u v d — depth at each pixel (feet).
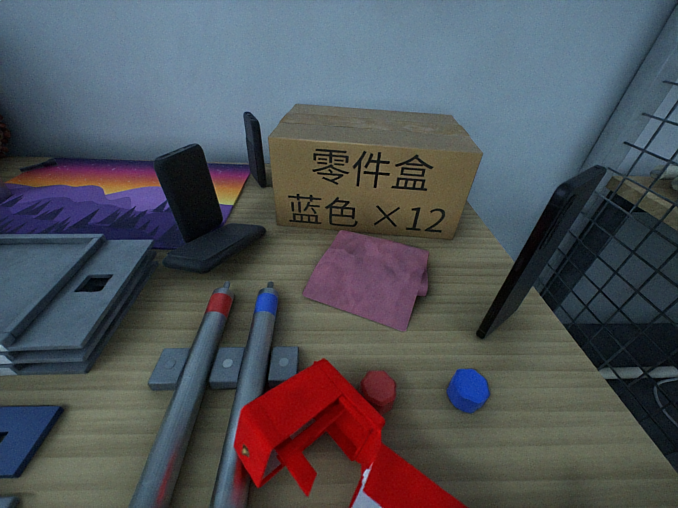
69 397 0.711
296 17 1.467
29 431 0.634
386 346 0.865
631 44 1.610
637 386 2.494
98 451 0.629
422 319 0.950
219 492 0.537
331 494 0.592
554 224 0.631
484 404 0.748
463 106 1.768
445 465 0.641
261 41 1.521
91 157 1.847
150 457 0.576
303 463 0.536
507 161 2.002
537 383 0.799
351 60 1.593
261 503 0.576
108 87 1.615
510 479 0.627
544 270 2.478
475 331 0.924
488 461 0.651
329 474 0.618
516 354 0.866
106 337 0.824
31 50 1.497
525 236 2.422
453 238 1.314
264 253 1.168
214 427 0.676
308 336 0.879
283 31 1.499
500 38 1.564
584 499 0.607
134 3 1.405
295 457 0.540
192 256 0.970
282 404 0.558
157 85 1.621
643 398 2.414
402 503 0.469
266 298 0.900
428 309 0.984
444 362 0.834
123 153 1.842
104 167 1.668
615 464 0.659
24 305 0.791
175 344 0.836
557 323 0.965
